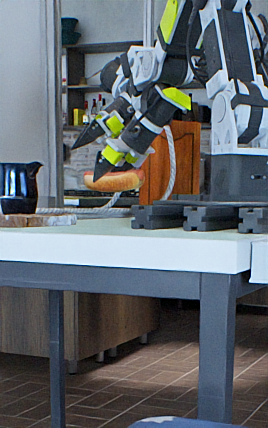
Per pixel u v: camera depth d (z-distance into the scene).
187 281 0.765
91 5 6.496
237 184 1.027
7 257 0.828
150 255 0.764
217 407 0.781
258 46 1.344
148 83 1.306
